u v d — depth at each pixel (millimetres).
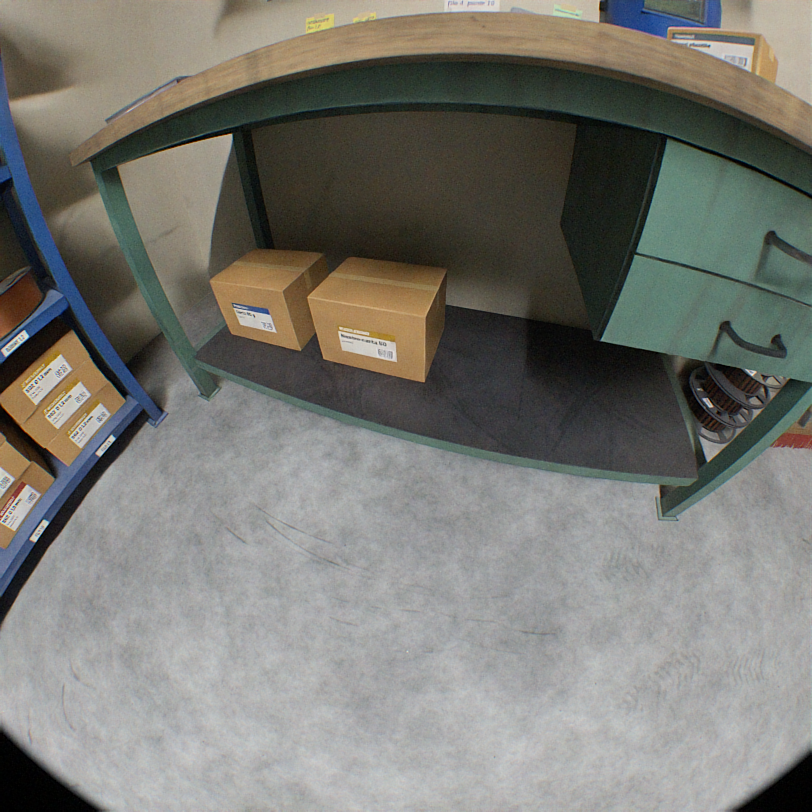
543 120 689
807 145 115
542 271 961
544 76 213
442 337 948
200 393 955
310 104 287
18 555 263
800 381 284
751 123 151
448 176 870
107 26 508
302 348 903
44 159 527
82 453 575
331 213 1065
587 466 583
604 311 359
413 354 747
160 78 842
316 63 225
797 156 143
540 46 173
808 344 235
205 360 853
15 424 478
